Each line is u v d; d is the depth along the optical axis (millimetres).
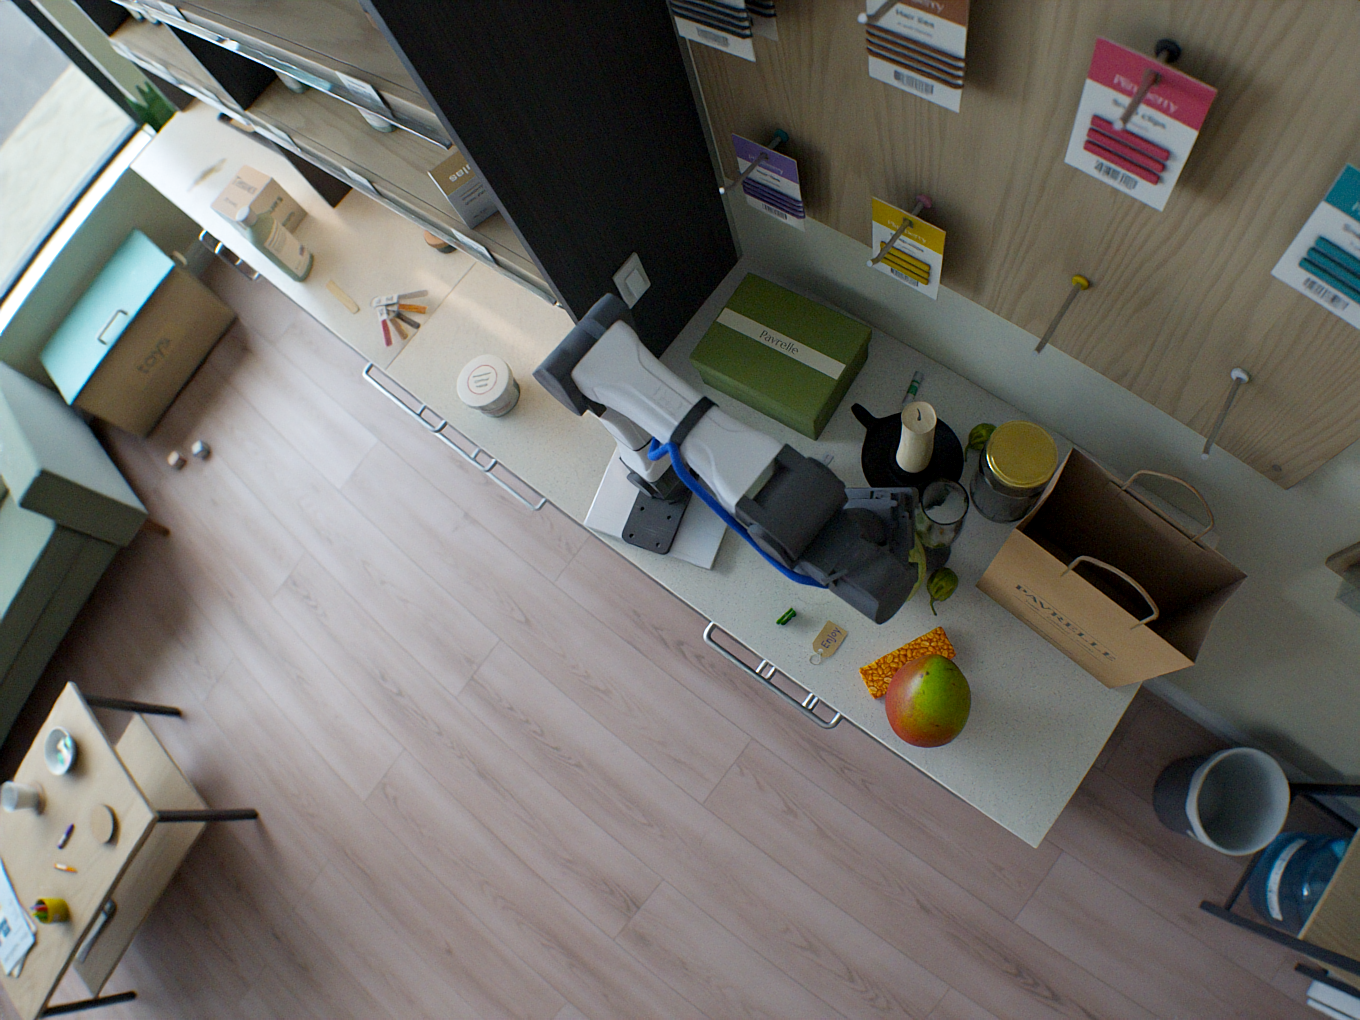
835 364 1049
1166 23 431
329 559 2195
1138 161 506
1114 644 785
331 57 720
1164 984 1437
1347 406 586
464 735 1951
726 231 1146
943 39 538
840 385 1057
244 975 1834
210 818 1800
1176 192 550
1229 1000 1384
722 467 646
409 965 1776
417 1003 1739
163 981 1864
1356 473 661
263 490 2325
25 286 2178
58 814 1635
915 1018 1534
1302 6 349
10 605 1887
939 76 576
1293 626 994
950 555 1022
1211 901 1475
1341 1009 1175
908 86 609
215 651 2178
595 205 874
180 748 2098
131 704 1946
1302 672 1082
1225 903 1383
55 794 1655
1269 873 1375
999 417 1068
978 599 996
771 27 648
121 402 2337
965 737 944
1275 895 1322
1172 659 697
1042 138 604
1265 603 1004
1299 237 457
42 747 1709
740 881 1714
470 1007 1716
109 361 2223
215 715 2109
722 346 1090
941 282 902
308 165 1356
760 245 1163
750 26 614
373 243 1405
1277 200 482
